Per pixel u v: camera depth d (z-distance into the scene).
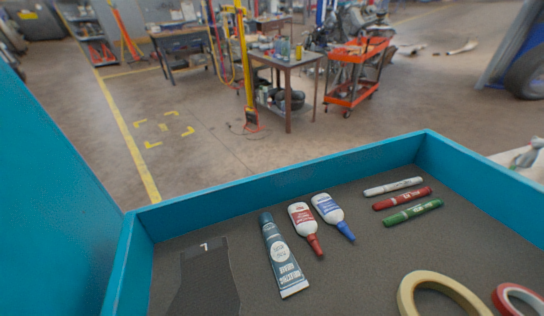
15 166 0.304
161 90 4.510
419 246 0.445
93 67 5.704
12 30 6.707
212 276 0.413
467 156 0.500
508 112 3.041
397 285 0.396
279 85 3.579
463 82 3.812
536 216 0.432
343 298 0.384
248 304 0.384
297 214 0.483
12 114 0.323
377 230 0.473
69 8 5.444
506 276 0.406
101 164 2.753
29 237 0.297
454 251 0.437
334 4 5.417
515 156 0.916
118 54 6.213
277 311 0.375
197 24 4.678
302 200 0.544
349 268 0.418
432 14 7.924
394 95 3.669
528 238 0.452
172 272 0.434
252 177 0.481
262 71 5.072
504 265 0.419
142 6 4.286
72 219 0.373
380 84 4.041
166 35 4.198
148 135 3.209
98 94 4.470
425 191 0.530
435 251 0.438
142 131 3.304
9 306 0.261
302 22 9.231
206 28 4.508
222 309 0.374
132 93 4.449
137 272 0.386
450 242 0.450
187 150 2.867
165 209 0.444
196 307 0.379
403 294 0.365
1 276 0.259
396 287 0.394
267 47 2.944
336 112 3.385
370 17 3.730
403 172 0.599
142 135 3.217
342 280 0.404
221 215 0.504
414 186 0.560
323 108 3.514
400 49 5.453
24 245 0.289
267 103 3.221
